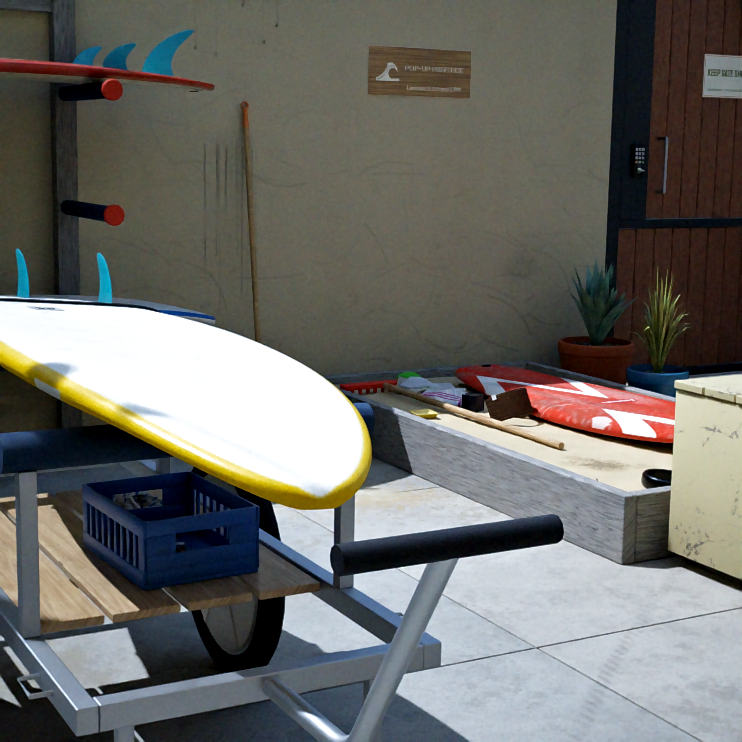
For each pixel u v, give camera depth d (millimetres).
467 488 4476
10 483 4574
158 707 1864
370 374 5683
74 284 5046
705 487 3648
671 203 6487
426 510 4325
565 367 6002
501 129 5919
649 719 2770
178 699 1877
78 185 5068
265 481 1739
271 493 1735
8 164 4933
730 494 3565
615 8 6111
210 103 5266
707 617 3380
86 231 5109
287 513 4262
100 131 5076
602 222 6258
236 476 1748
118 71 4532
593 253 6260
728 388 3607
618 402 4911
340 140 5556
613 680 2969
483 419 4840
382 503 4398
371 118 5609
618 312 6029
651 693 2902
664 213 6476
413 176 5745
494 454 4320
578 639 3218
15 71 4353
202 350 2324
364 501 4419
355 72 5542
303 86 5442
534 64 5950
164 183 5226
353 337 5724
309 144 5493
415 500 4442
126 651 3089
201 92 5242
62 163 4956
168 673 2966
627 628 3292
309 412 1988
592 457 4379
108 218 4505
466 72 5788
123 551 2376
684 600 3504
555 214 6125
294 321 5581
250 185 5327
